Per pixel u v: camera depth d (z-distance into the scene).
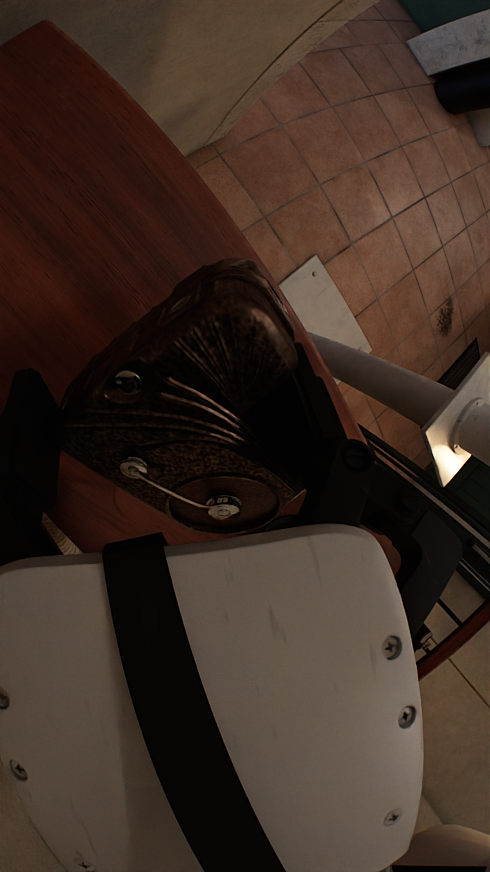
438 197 0.987
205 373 0.082
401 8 0.393
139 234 0.137
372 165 0.848
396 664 0.050
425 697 0.988
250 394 0.087
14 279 0.122
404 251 1.063
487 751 0.619
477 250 1.191
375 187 0.896
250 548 0.063
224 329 0.073
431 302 1.230
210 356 0.078
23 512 0.076
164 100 0.280
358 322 1.143
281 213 0.856
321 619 0.054
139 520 0.217
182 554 0.061
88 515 0.200
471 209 1.066
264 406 0.110
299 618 0.054
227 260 0.091
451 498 0.849
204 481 0.120
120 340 0.094
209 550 0.062
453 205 1.027
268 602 0.056
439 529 0.084
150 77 0.200
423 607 0.071
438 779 0.643
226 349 0.077
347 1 0.116
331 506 0.077
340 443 0.087
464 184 0.988
